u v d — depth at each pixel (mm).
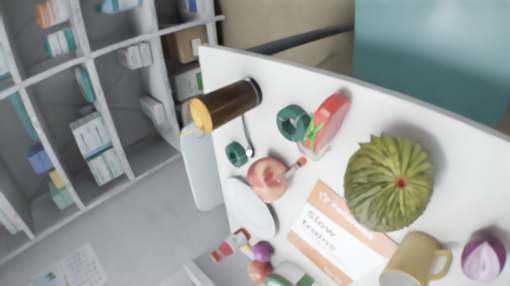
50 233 1247
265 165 532
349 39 1070
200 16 1534
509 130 718
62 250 1159
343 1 998
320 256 628
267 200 546
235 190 792
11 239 1174
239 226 921
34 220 1319
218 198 953
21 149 1237
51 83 1266
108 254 1165
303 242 655
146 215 1386
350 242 521
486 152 258
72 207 1427
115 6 1107
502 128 738
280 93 483
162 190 1548
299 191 576
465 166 288
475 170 278
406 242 379
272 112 523
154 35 1273
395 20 514
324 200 523
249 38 1501
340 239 541
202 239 1254
